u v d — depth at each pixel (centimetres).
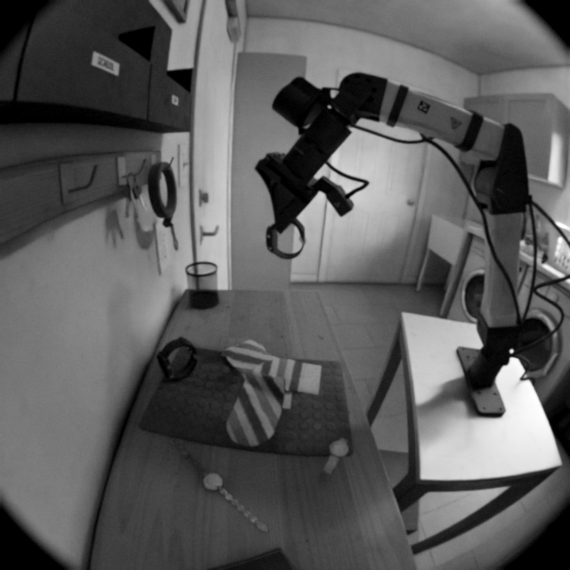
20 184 14.0
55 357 21.2
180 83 45.2
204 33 58.4
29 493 10.5
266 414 38.6
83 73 13.6
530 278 125.0
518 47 96.6
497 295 34.8
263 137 170.1
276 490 27.6
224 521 22.8
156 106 30.9
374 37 174.8
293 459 32.1
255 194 187.4
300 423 37.8
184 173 69.3
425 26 133.6
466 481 25.2
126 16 21.4
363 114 33.3
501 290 34.3
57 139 19.0
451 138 29.5
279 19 164.4
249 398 41.0
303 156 37.2
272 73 150.1
